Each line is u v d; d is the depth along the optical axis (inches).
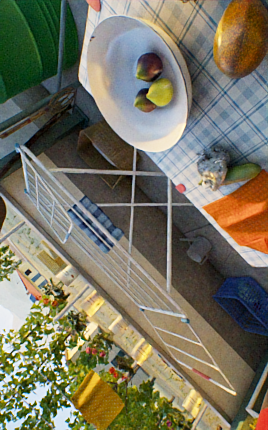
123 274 82.15
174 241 91.53
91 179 86.58
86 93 75.65
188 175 25.87
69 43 62.10
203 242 84.49
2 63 52.85
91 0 19.60
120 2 18.22
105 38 19.08
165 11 16.55
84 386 62.43
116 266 82.02
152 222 90.41
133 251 85.27
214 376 84.02
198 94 18.95
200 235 86.40
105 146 74.73
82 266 78.39
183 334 83.98
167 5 16.23
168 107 21.33
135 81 21.93
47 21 55.86
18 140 81.36
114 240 36.80
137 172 42.45
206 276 92.45
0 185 75.44
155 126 23.12
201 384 81.85
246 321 93.50
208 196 25.98
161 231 90.74
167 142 21.54
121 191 89.30
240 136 18.97
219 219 27.08
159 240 89.58
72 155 86.40
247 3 12.30
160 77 19.96
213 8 14.68
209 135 20.80
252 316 94.94
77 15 58.22
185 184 27.16
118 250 83.59
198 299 89.04
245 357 89.67
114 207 86.89
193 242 92.74
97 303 77.64
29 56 56.29
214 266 94.22
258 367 88.12
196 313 87.46
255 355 91.24
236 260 81.96
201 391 80.49
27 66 57.36
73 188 83.62
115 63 21.24
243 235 26.28
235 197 23.39
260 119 17.12
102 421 60.77
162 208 91.28
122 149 76.66
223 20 12.95
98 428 60.22
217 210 26.37
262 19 12.23
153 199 91.26
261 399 81.31
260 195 21.33
